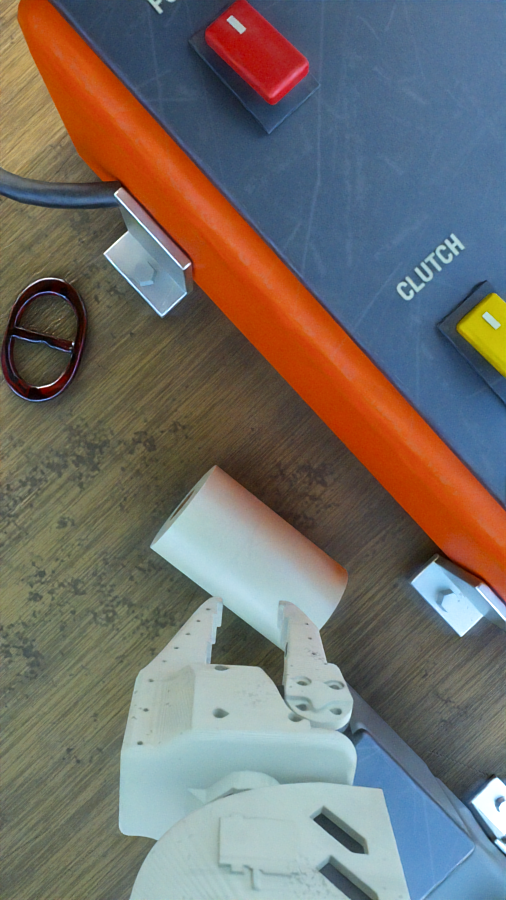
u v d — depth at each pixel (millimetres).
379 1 203
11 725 328
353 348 215
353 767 181
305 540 302
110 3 197
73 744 331
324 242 207
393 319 210
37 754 330
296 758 179
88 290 316
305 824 163
